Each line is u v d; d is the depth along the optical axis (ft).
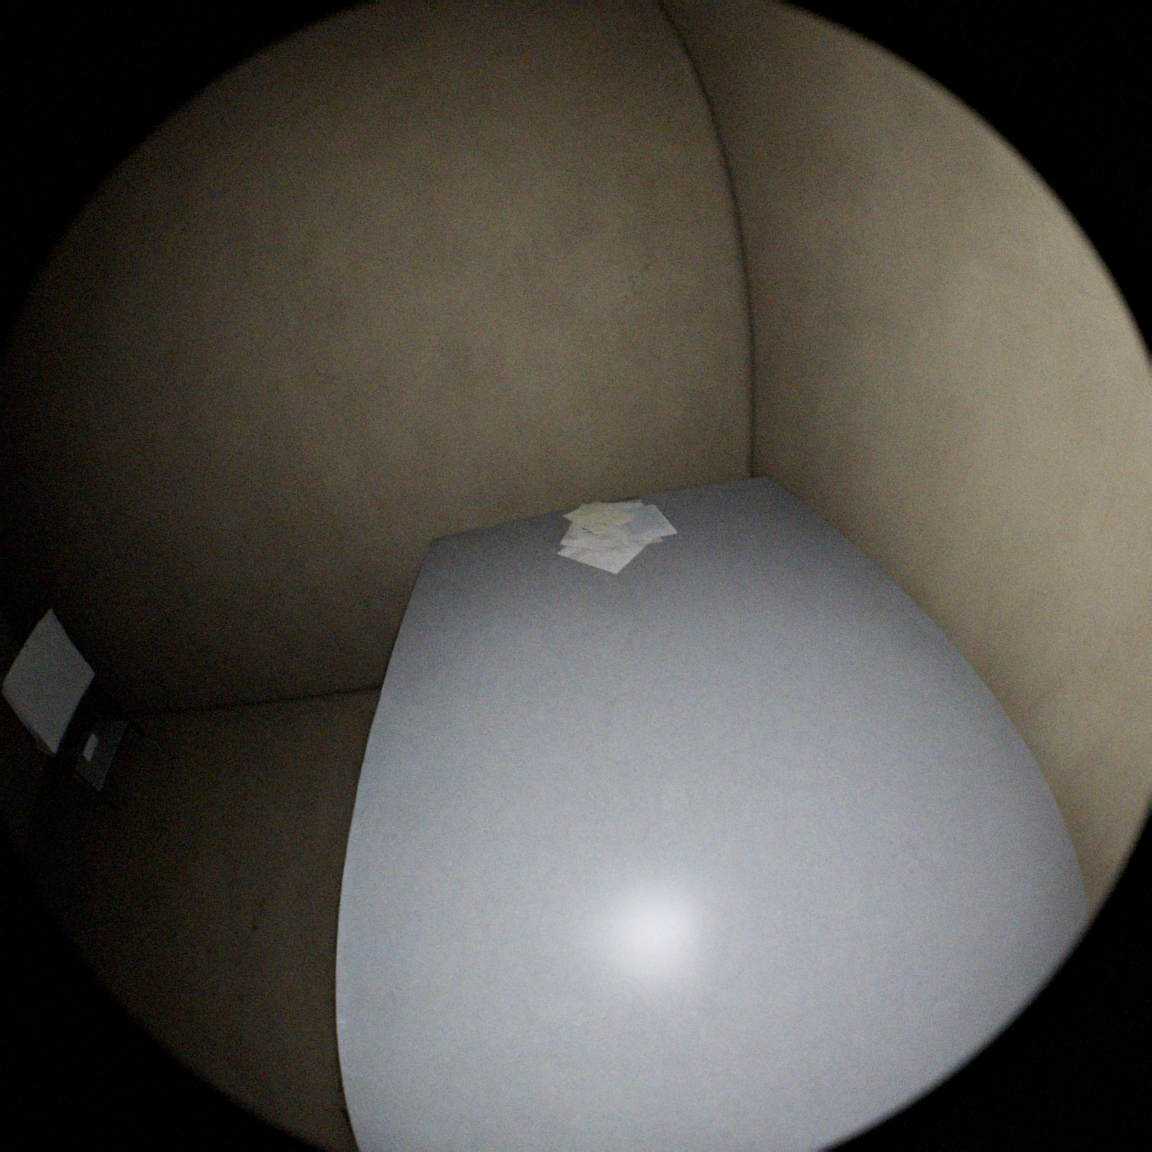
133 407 2.647
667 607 2.807
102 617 4.409
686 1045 0.664
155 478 3.441
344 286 2.933
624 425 4.502
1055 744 0.848
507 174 2.462
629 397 4.295
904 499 2.398
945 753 1.337
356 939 1.139
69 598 3.743
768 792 1.577
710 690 2.159
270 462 3.945
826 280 2.266
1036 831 0.603
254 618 5.312
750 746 1.809
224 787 4.741
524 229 2.939
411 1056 0.621
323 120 1.245
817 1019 0.571
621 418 4.444
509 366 3.901
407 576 5.336
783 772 1.638
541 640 2.752
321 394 3.634
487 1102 0.440
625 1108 0.407
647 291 3.522
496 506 4.920
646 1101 0.430
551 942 1.178
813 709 1.877
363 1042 0.627
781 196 2.073
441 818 1.744
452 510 4.856
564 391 4.165
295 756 5.413
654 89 1.642
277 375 3.328
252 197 1.673
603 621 2.805
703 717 2.023
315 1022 1.646
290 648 5.813
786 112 1.092
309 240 2.424
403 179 2.258
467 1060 0.651
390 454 4.272
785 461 4.141
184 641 5.313
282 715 6.249
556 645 2.688
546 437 4.474
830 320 2.494
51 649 2.699
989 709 1.375
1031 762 0.933
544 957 1.119
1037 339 0.608
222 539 4.370
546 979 1.028
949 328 1.303
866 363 2.309
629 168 2.512
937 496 2.011
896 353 1.927
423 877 1.466
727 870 1.320
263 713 6.324
